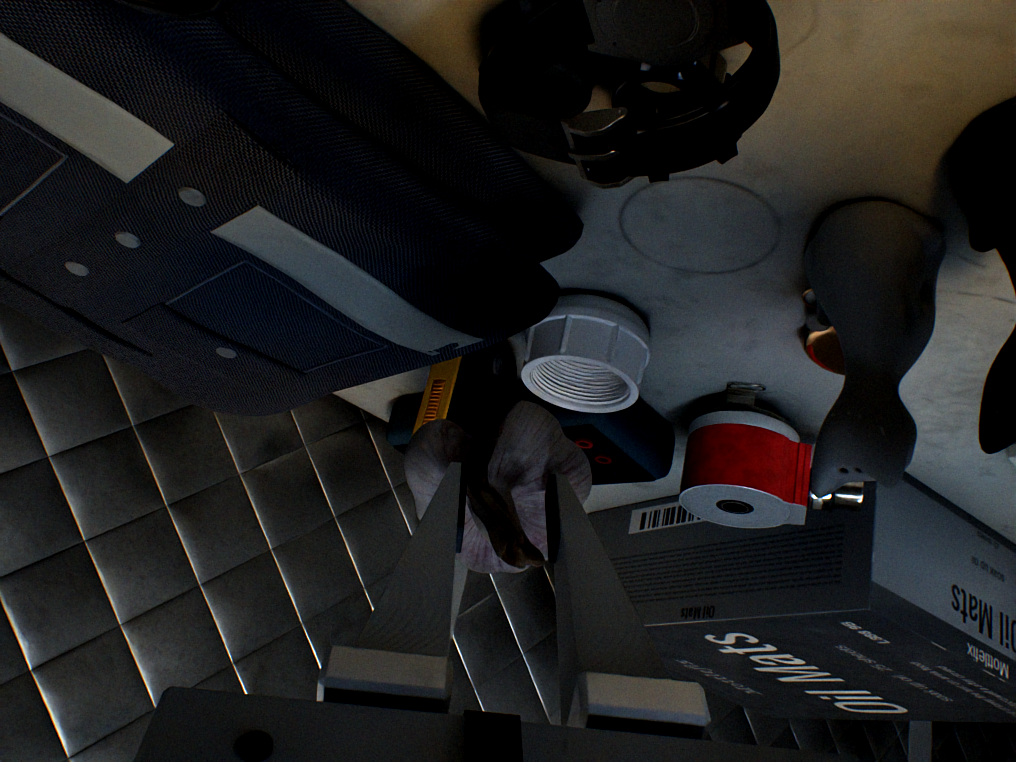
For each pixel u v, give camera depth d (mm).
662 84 357
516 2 318
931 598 563
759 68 262
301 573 641
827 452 359
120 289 440
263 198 351
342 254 377
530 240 405
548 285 401
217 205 358
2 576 531
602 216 431
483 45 359
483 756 180
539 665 748
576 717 205
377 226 356
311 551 649
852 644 587
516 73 301
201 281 420
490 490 301
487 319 401
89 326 476
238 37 326
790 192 392
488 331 412
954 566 585
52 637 540
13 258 438
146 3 213
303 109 334
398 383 624
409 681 201
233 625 605
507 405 537
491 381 518
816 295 401
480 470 320
